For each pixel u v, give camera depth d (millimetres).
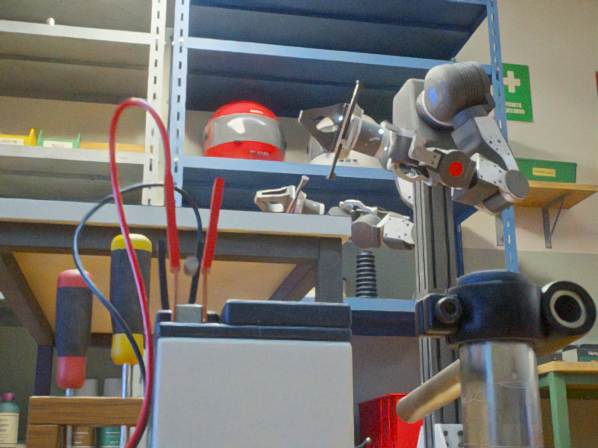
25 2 2641
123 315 712
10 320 2484
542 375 2354
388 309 2271
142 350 715
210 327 365
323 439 361
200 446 350
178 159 2266
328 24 2751
